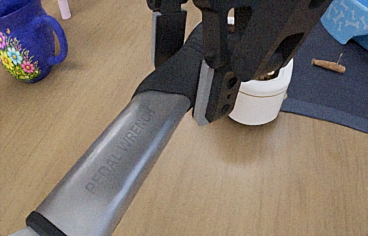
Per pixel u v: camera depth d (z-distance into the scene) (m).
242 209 0.250
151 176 0.276
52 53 0.367
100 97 0.351
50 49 0.356
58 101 0.348
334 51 0.422
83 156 0.088
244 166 0.281
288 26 0.072
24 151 0.294
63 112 0.335
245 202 0.255
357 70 0.389
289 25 0.072
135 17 0.488
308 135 0.306
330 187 0.259
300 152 0.290
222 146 0.299
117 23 0.476
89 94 0.355
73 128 0.317
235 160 0.286
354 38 0.438
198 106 0.132
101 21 0.484
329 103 0.338
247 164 0.283
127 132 0.099
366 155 0.283
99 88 0.362
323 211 0.242
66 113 0.333
